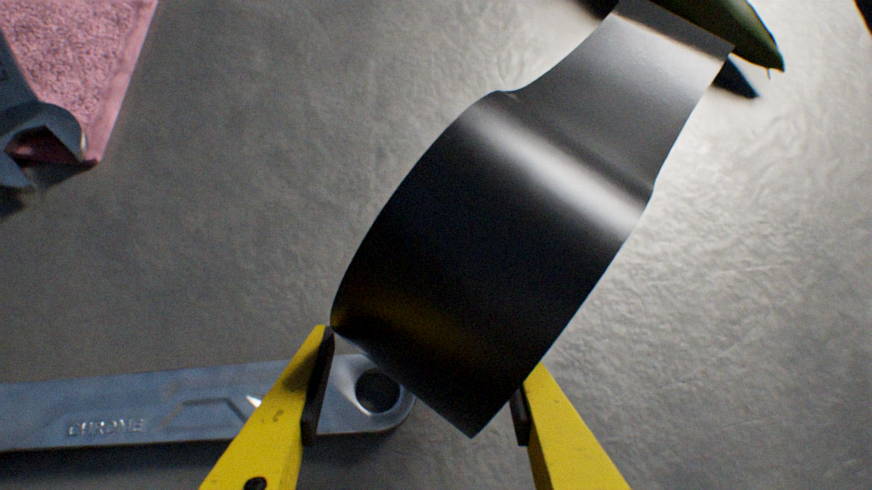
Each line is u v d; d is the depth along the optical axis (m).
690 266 0.247
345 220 0.237
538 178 0.104
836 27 0.324
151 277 0.217
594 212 0.103
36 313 0.206
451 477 0.201
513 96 0.127
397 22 0.285
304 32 0.275
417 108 0.265
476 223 0.101
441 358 0.106
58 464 0.187
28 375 0.197
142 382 0.191
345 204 0.240
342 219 0.237
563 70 0.157
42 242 0.217
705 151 0.275
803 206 0.268
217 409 0.194
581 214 0.102
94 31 0.256
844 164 0.282
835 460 0.220
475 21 0.292
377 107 0.262
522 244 0.100
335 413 0.198
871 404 0.231
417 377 0.113
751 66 0.303
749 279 0.248
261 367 0.199
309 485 0.194
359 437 0.202
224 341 0.210
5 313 0.205
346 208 0.239
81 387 0.188
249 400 0.195
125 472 0.189
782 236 0.260
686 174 0.268
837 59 0.313
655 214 0.256
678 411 0.220
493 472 0.203
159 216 0.227
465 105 0.269
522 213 0.101
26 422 0.182
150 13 0.265
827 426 0.225
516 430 0.109
